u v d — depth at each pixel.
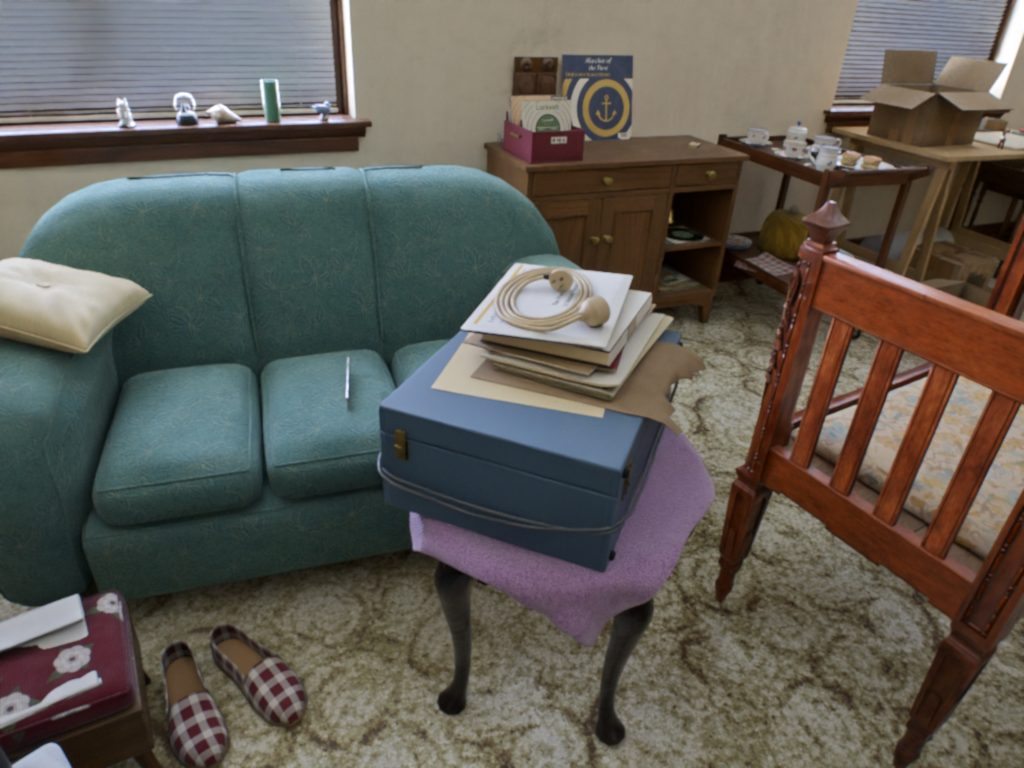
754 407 2.426
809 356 1.291
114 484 1.339
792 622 1.600
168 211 1.679
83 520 1.406
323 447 1.455
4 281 1.385
